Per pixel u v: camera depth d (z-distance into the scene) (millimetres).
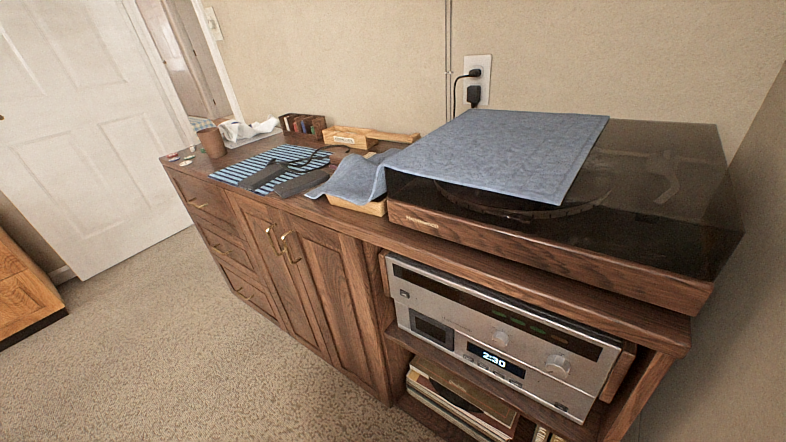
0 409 1248
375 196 586
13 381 1354
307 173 819
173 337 1458
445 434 912
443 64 801
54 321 1633
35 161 1617
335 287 798
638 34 561
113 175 1890
